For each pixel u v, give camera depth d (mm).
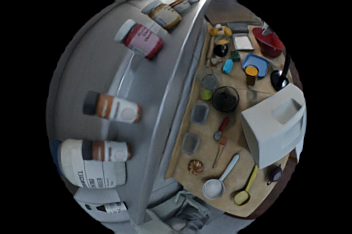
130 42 143
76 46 84
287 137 97
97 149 116
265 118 155
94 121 236
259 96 341
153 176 149
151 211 427
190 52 147
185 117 561
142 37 143
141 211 141
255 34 243
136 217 137
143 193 137
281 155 110
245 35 366
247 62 391
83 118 201
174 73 132
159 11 120
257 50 326
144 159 137
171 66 137
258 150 144
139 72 262
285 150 98
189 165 520
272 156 126
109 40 186
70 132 159
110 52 212
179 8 172
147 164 132
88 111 95
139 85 225
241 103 411
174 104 149
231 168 361
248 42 367
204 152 505
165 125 144
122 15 151
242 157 353
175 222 363
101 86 231
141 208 139
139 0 126
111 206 137
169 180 700
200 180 472
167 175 568
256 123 171
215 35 579
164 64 156
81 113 192
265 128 139
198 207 519
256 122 172
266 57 284
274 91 272
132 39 137
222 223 456
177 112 566
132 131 193
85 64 158
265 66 301
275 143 111
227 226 347
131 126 203
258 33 222
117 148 149
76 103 171
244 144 363
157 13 126
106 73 231
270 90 291
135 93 233
